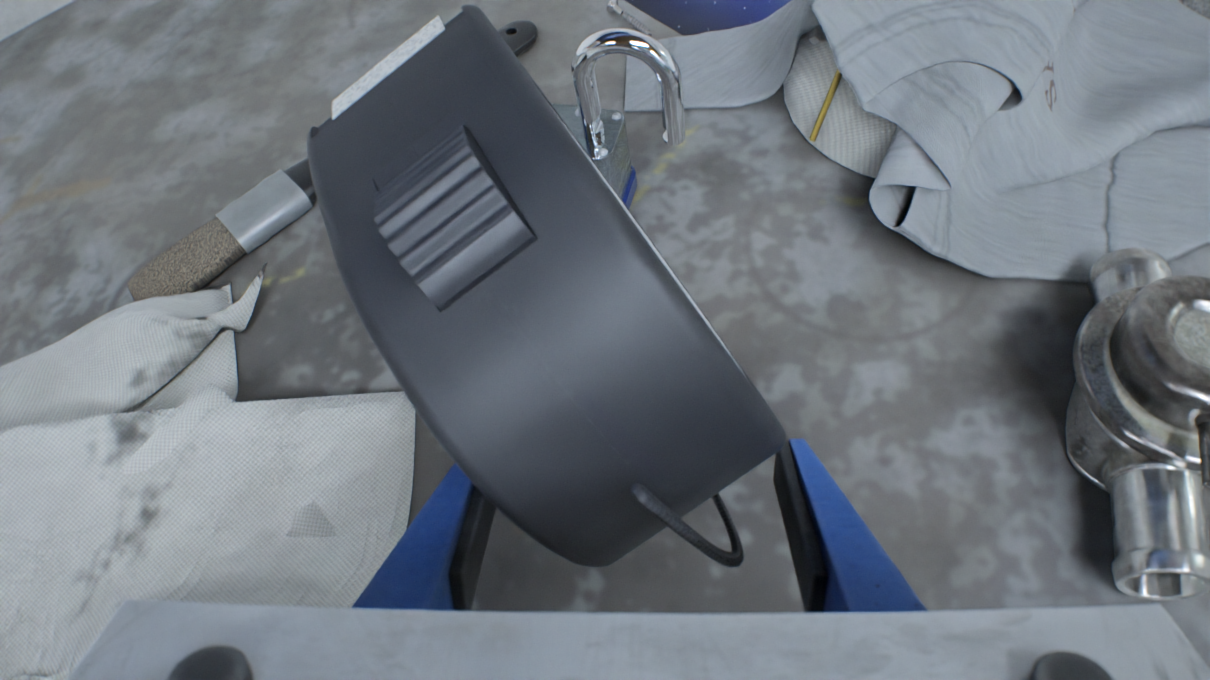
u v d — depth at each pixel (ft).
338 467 0.906
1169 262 0.936
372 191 0.341
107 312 1.088
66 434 0.851
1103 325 0.755
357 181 0.350
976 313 0.931
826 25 0.926
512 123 0.320
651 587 0.811
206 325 1.003
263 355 1.017
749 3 1.269
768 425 0.340
